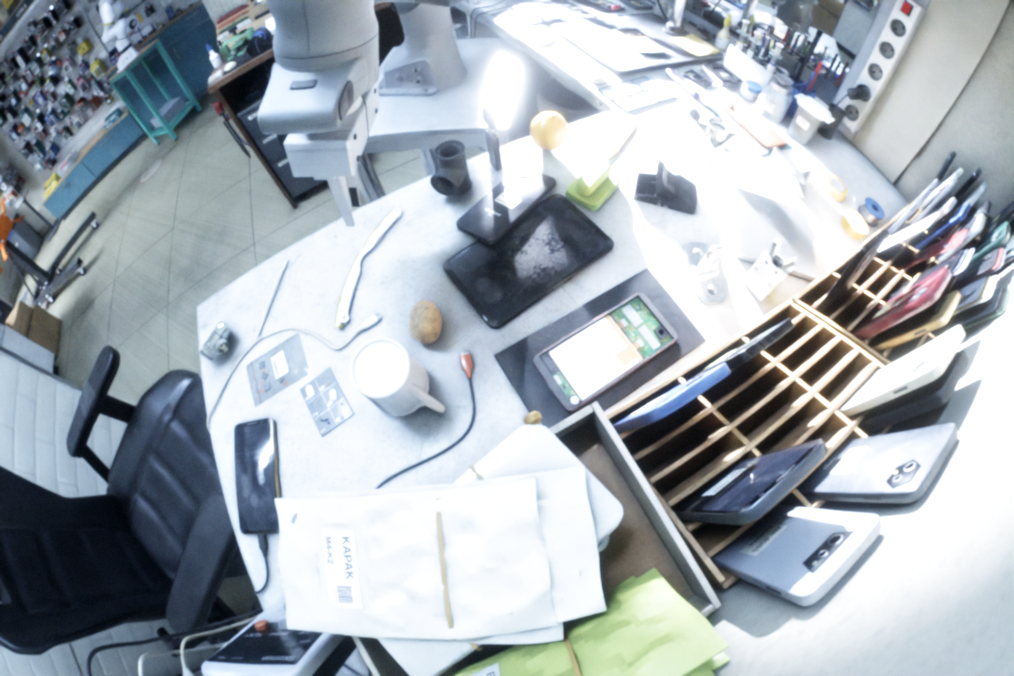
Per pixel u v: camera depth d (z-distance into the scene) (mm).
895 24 340
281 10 168
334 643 203
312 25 187
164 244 1592
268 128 216
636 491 244
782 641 132
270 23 1004
